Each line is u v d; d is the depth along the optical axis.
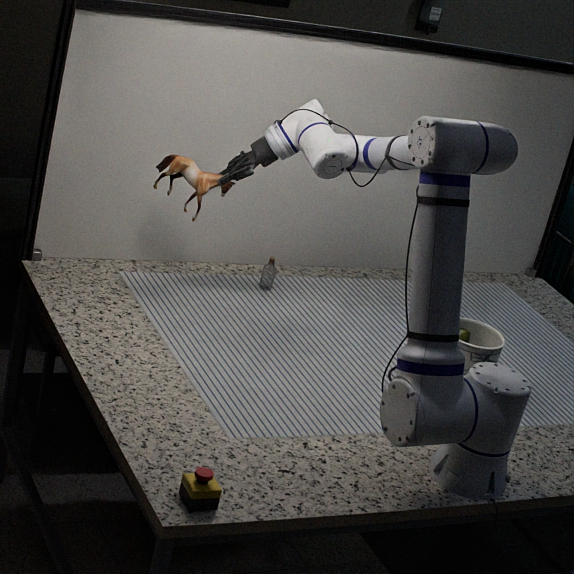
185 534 2.665
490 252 4.405
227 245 3.947
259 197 3.916
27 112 4.846
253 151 3.444
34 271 3.597
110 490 4.071
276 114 3.807
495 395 2.934
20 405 4.407
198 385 3.220
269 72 3.732
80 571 3.647
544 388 3.680
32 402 4.179
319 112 3.408
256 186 3.894
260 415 3.155
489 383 2.953
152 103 3.622
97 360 3.214
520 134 4.225
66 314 3.403
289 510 2.798
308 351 3.544
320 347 3.585
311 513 2.807
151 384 3.169
